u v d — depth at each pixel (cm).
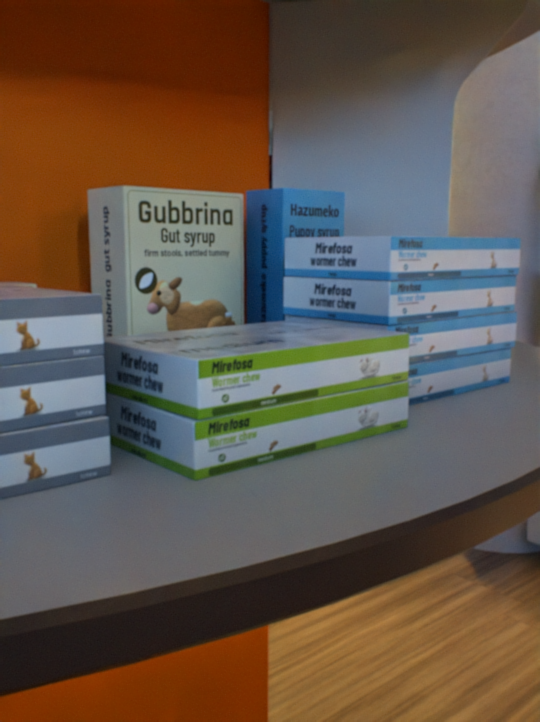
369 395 33.5
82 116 47.7
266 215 49.6
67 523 23.4
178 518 23.8
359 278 39.8
